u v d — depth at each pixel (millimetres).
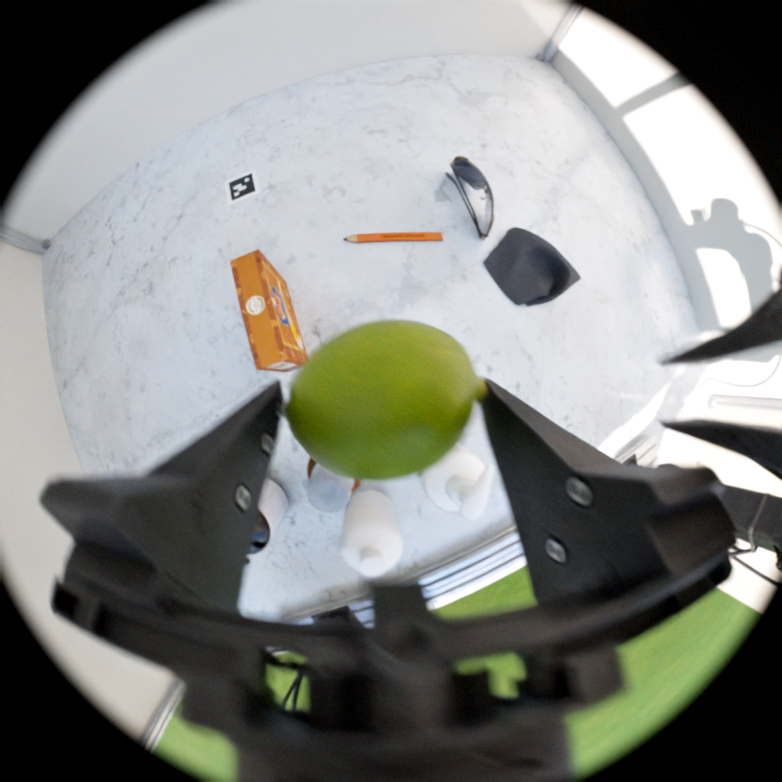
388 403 84
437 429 88
